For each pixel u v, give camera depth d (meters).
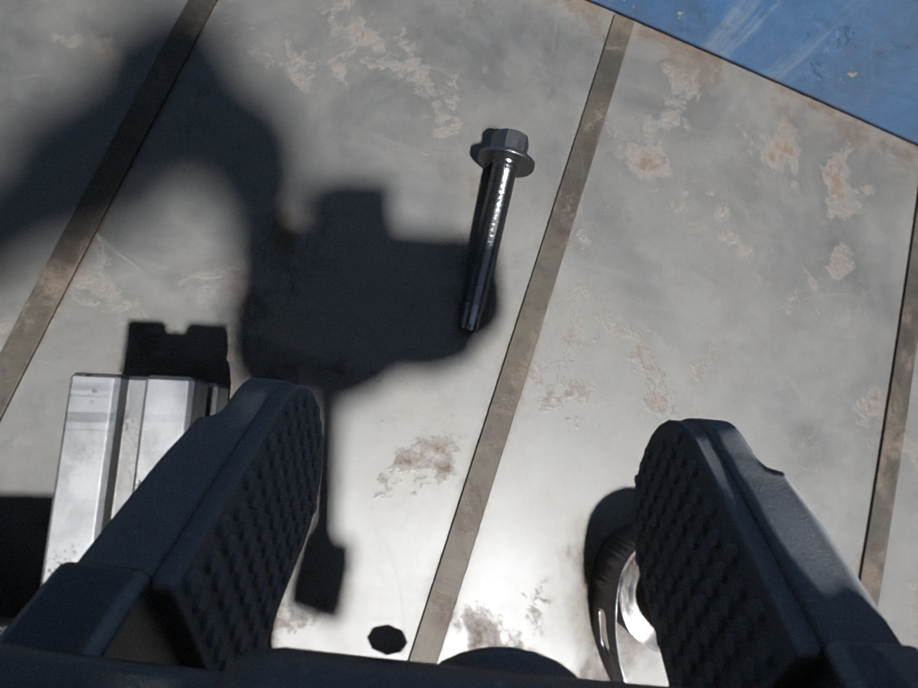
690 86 0.267
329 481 0.210
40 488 0.194
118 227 0.214
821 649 0.055
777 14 0.238
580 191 0.246
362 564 0.206
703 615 0.076
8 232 0.207
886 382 0.255
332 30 0.242
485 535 0.215
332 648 0.200
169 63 0.227
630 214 0.249
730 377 0.243
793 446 0.242
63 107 0.218
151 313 0.210
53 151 0.215
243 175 0.225
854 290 0.261
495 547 0.215
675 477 0.090
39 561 0.190
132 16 0.229
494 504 0.218
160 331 0.209
